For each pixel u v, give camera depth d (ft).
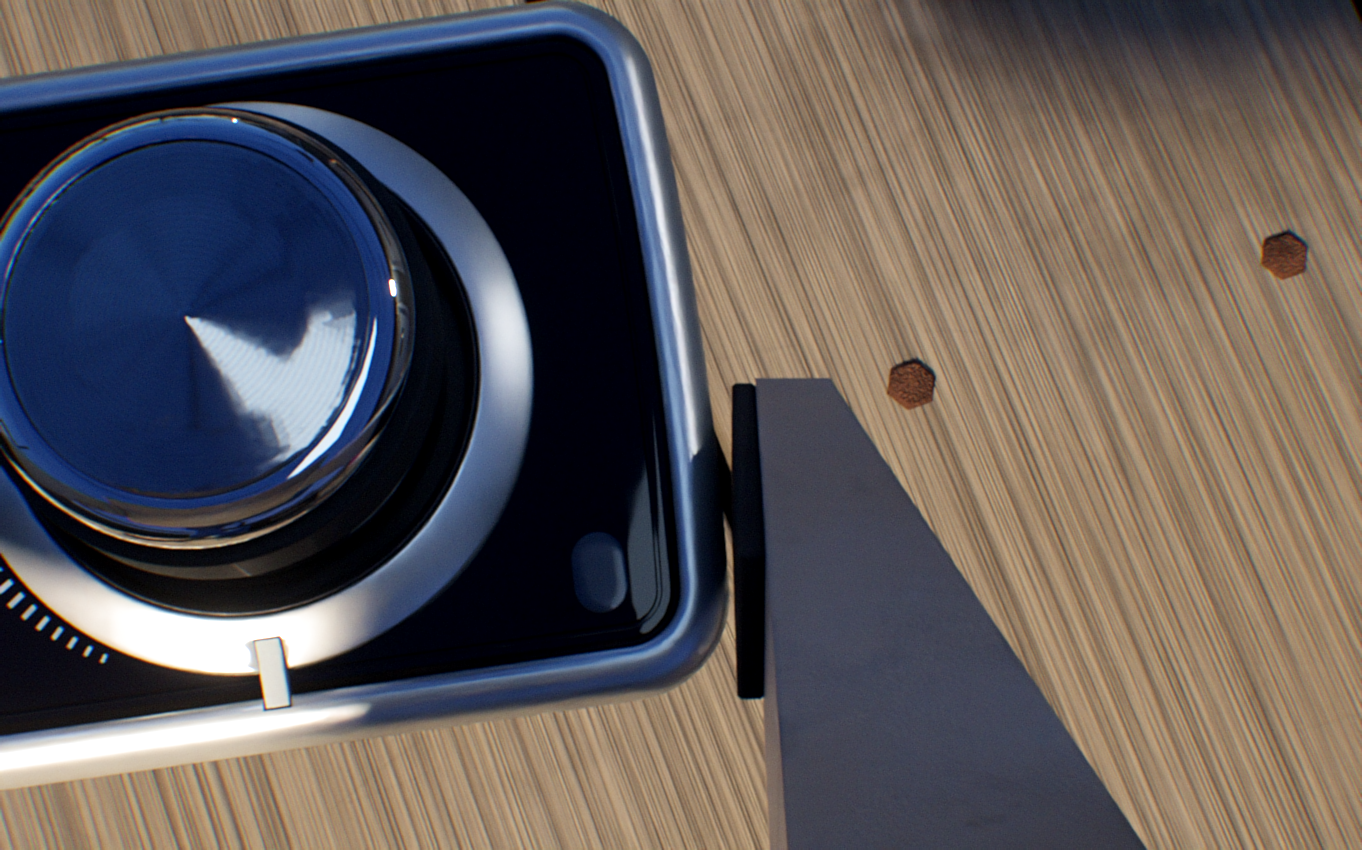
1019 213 1.835
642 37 1.854
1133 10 1.888
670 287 0.660
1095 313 1.818
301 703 0.639
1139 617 1.756
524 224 0.665
